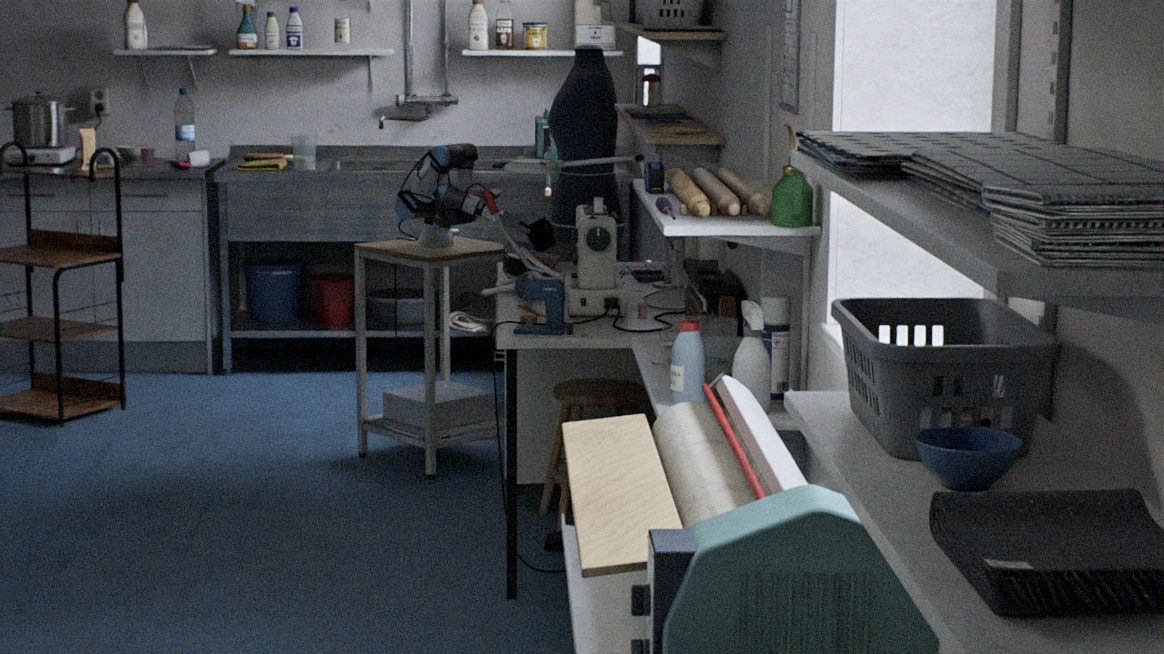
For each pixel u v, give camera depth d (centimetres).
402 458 683.0
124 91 858.6
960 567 150.9
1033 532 152.5
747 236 368.3
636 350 431.1
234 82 859.8
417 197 649.1
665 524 267.3
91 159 728.6
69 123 860.3
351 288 838.0
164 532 590.4
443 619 511.5
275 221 810.3
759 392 364.2
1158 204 129.1
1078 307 134.0
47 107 820.5
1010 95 220.4
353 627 504.8
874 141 195.4
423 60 861.3
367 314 861.9
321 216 810.7
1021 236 131.6
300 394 787.2
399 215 653.7
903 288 341.9
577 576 308.9
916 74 335.0
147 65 856.3
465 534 589.9
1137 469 179.2
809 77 362.2
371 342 883.7
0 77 855.4
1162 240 125.2
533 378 613.2
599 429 326.6
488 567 556.9
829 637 242.2
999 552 147.1
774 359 376.4
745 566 240.0
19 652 484.8
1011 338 198.5
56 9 850.9
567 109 655.6
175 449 694.3
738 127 480.8
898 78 335.0
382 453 690.0
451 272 879.5
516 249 519.0
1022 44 218.5
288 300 839.6
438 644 492.3
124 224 811.5
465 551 572.4
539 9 859.2
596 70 657.1
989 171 153.3
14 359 826.8
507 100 866.1
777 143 412.8
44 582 541.0
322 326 831.6
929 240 143.2
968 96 336.0
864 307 208.9
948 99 336.0
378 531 592.6
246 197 808.0
